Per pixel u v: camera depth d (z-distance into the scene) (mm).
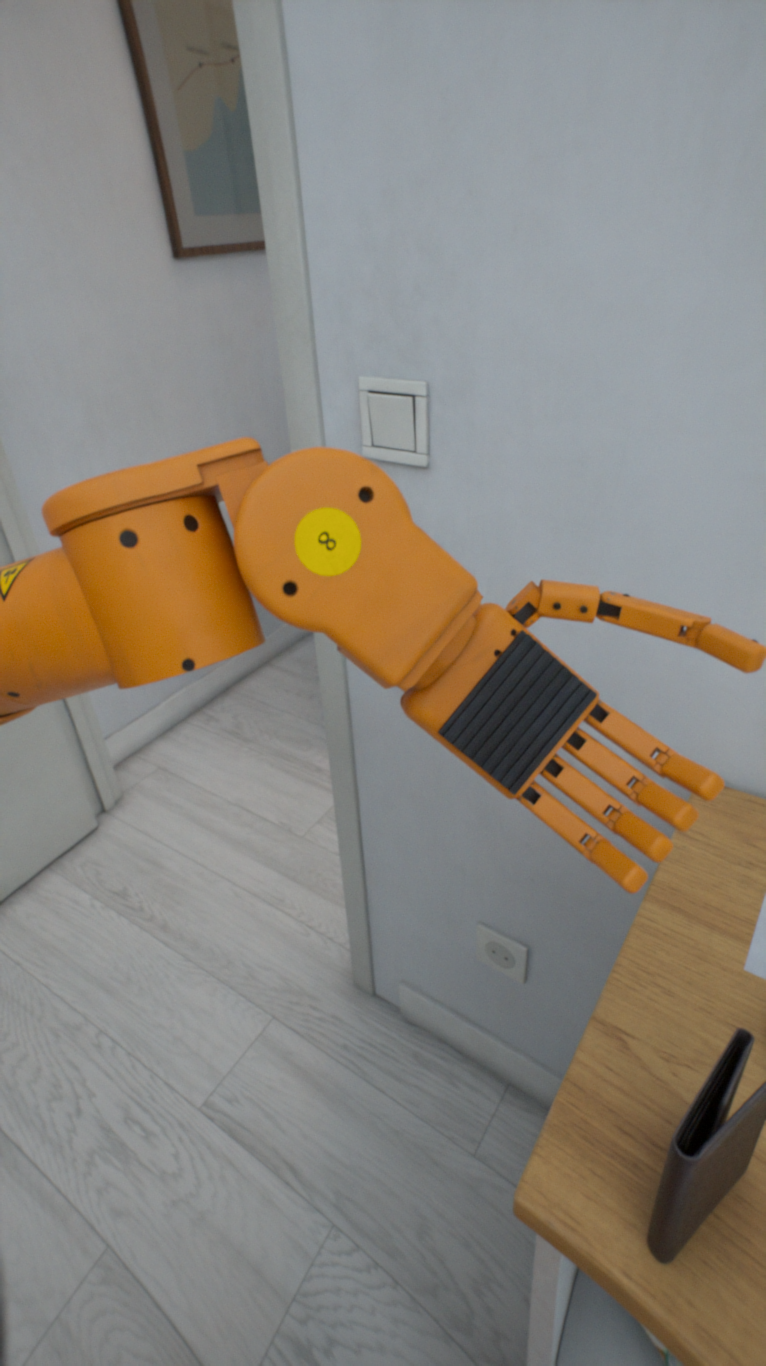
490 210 615
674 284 566
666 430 618
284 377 811
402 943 1271
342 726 1055
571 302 612
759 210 520
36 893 1672
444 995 1273
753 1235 431
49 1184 1183
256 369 2092
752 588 641
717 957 572
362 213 678
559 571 739
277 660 2483
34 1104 1282
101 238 1620
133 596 325
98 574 326
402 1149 1187
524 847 972
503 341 660
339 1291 1051
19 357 1540
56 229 1539
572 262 598
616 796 840
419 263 670
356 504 317
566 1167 457
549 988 1090
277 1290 1057
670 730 757
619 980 559
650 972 563
